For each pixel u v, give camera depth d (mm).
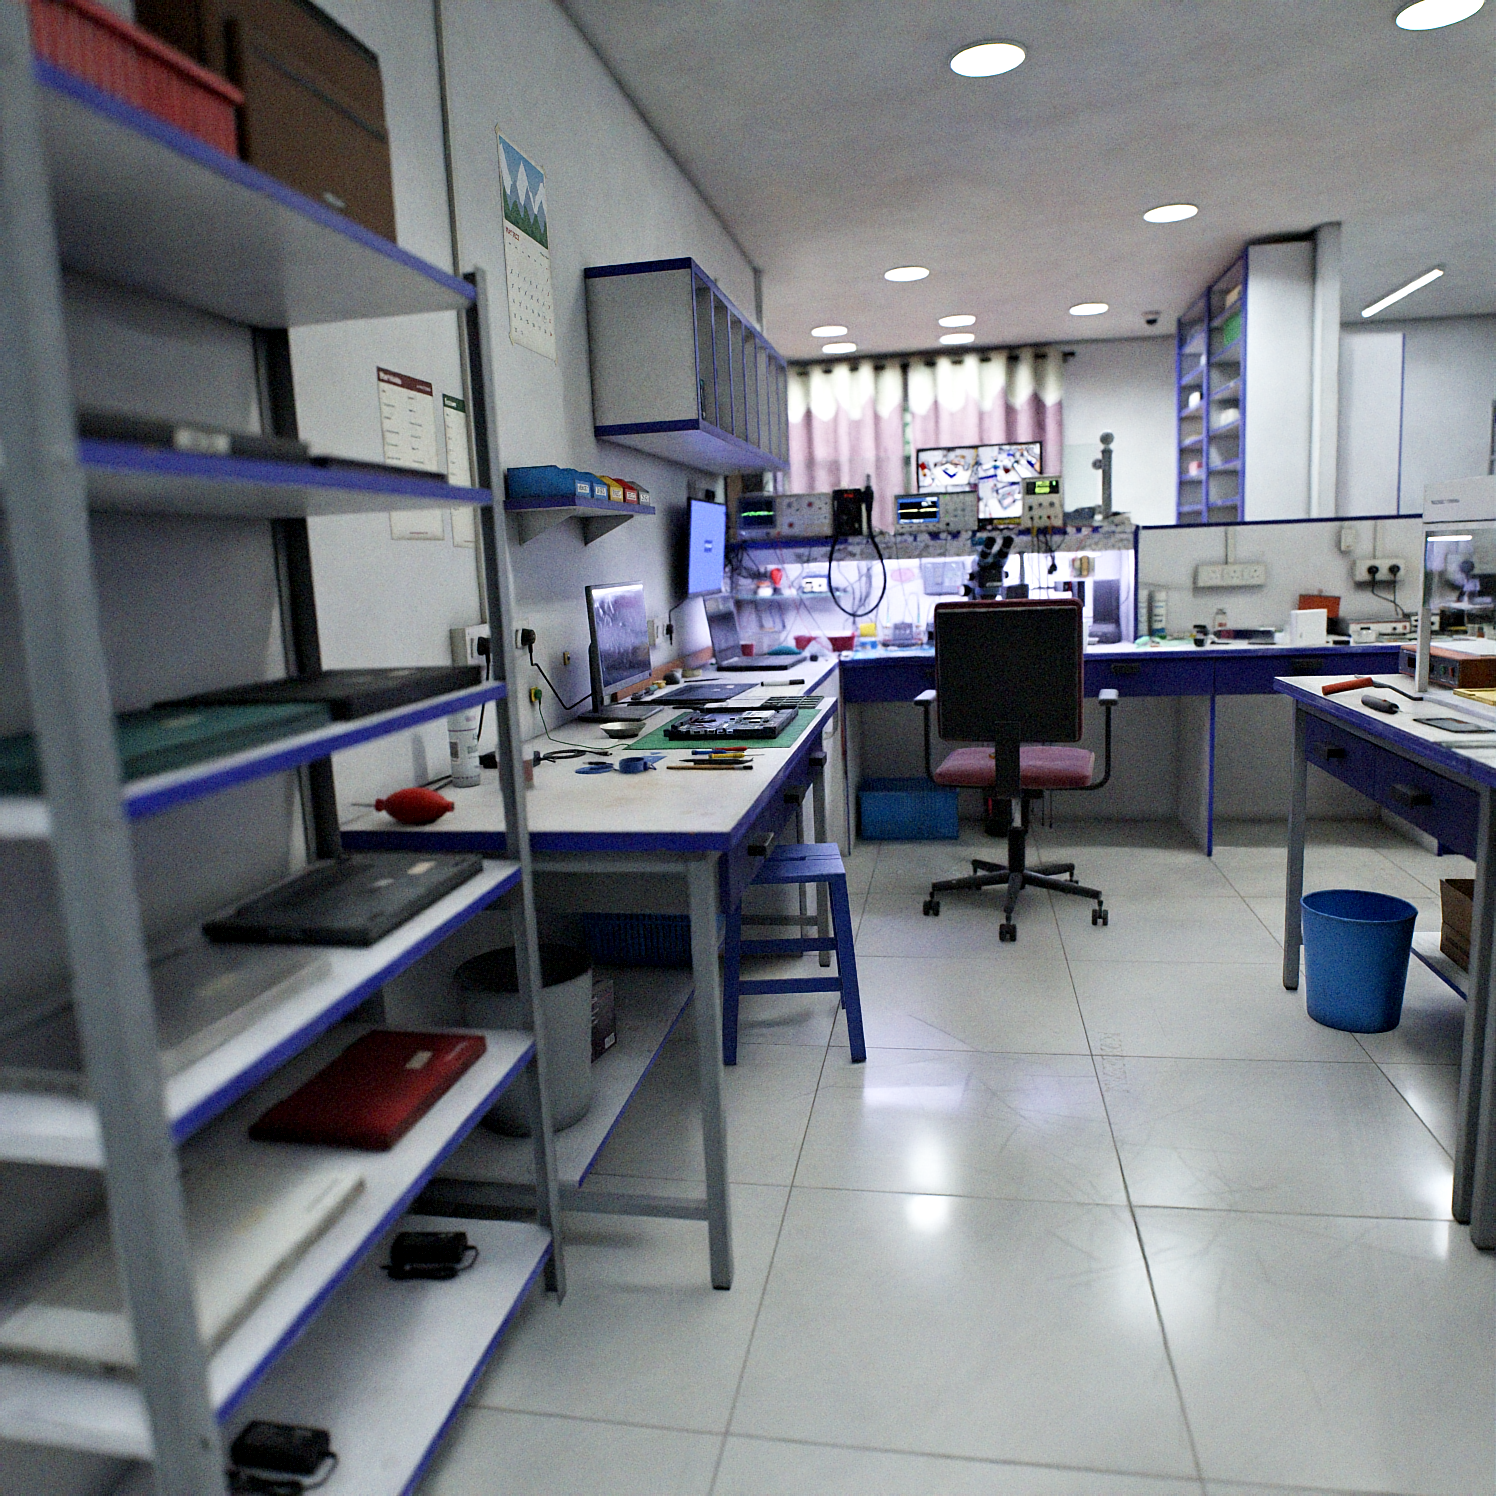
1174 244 5458
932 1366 1569
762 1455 1424
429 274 1363
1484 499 1979
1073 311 6908
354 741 1181
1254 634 3977
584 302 3001
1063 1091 2355
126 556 1323
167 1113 885
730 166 4111
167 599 1392
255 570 1571
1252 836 4277
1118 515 4331
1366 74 3472
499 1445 1460
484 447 1564
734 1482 1383
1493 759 1655
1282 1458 1371
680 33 3038
